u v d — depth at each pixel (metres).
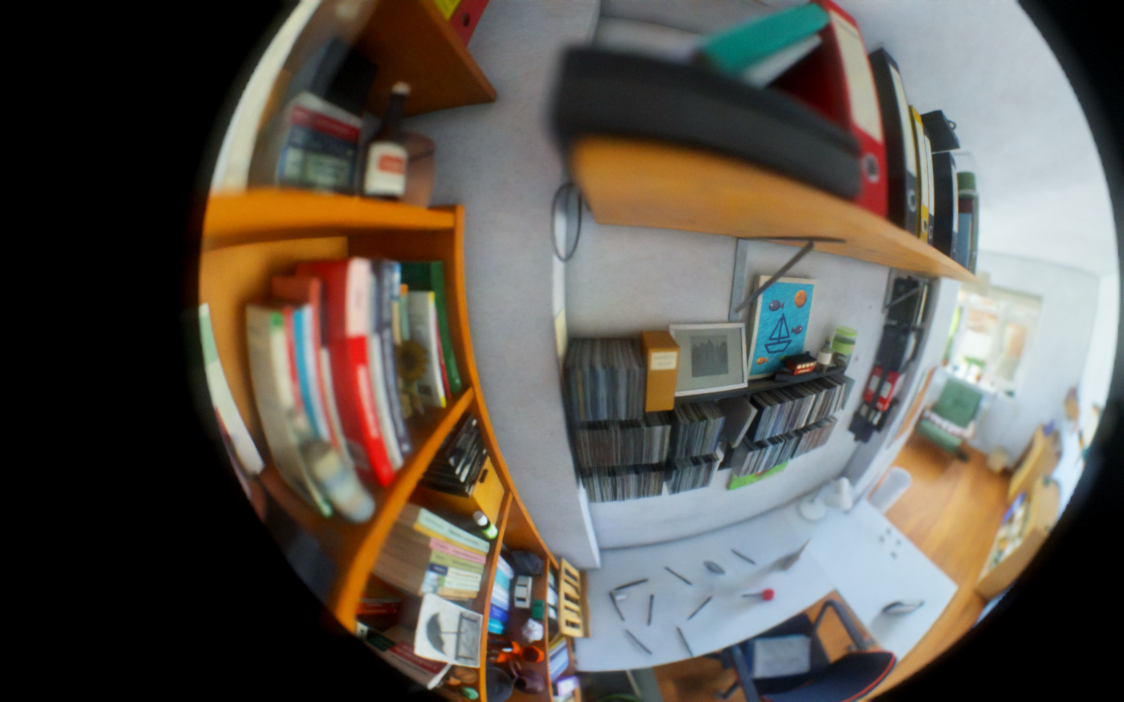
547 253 0.380
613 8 0.340
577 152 0.118
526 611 0.237
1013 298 1.028
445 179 0.304
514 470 0.444
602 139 0.123
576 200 0.467
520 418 0.423
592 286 0.511
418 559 0.086
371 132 0.201
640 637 0.322
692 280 0.561
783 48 0.142
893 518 0.960
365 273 0.123
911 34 0.168
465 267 0.347
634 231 0.509
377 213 0.124
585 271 0.502
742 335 0.597
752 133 0.123
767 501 0.921
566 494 0.493
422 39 0.103
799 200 0.156
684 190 0.159
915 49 0.200
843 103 0.159
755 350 0.600
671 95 0.108
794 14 0.108
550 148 0.344
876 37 0.241
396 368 0.170
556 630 0.266
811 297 0.622
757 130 0.123
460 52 0.156
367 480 0.087
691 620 0.402
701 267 0.560
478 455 0.300
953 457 1.069
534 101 0.315
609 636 0.313
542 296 0.391
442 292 0.267
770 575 0.572
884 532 0.575
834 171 0.142
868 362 0.854
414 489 0.260
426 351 0.222
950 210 0.327
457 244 0.276
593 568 0.628
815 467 0.961
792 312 0.612
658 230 0.520
